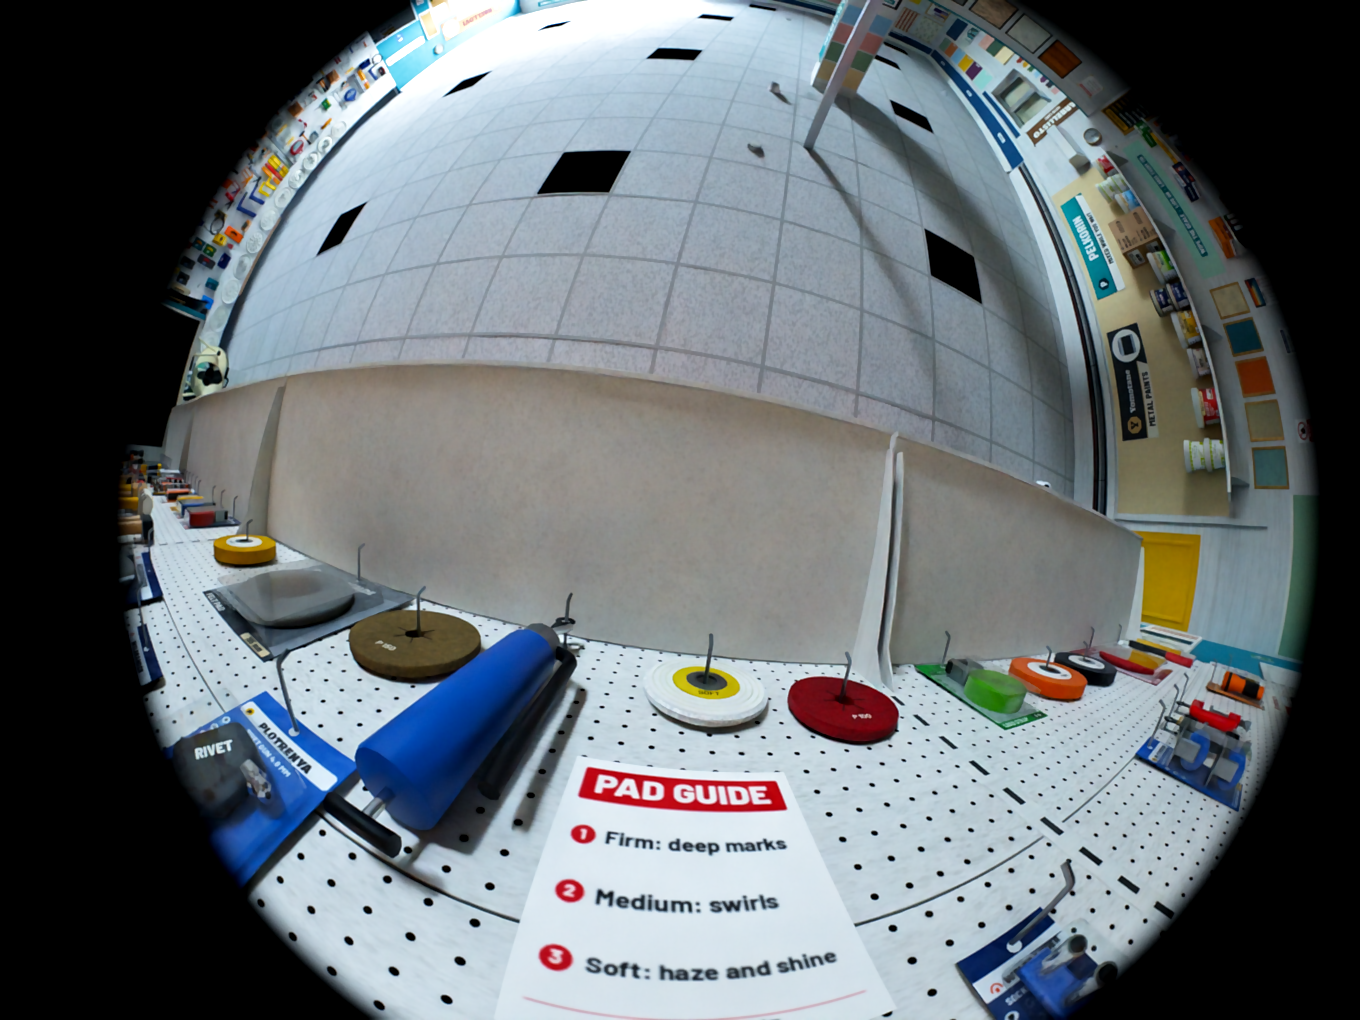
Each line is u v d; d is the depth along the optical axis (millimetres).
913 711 337
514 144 1492
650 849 141
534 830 132
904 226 1915
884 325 1904
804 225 1816
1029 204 2038
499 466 410
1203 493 821
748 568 456
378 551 385
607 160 1618
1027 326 2099
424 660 236
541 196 1582
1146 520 1393
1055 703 319
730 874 130
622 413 429
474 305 1583
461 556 406
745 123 1726
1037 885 73
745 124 1727
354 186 1164
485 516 410
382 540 386
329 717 125
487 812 131
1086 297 1728
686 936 86
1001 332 2048
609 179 1634
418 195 1397
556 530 423
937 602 497
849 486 469
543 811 149
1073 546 552
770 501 456
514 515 415
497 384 404
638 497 435
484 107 1352
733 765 234
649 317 1729
